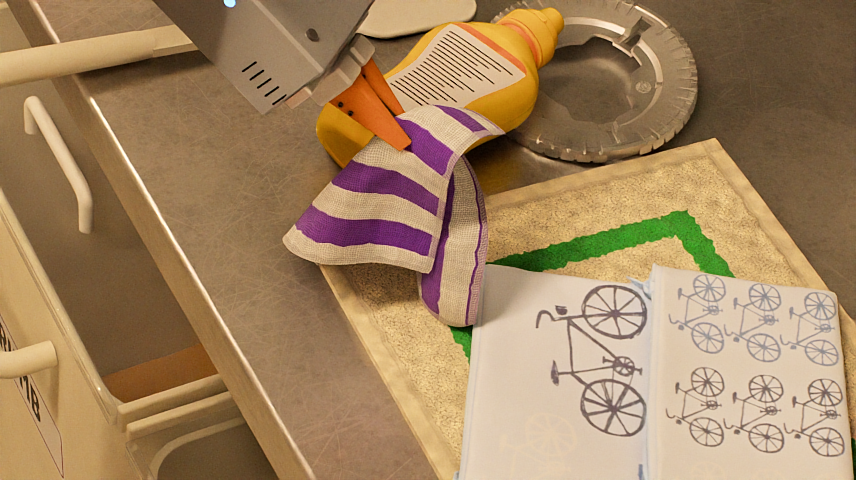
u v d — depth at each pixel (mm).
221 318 1056
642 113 1185
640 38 1223
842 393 1039
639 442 1018
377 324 1059
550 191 1140
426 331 1059
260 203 1115
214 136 1146
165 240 1096
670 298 1067
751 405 1031
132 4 1215
